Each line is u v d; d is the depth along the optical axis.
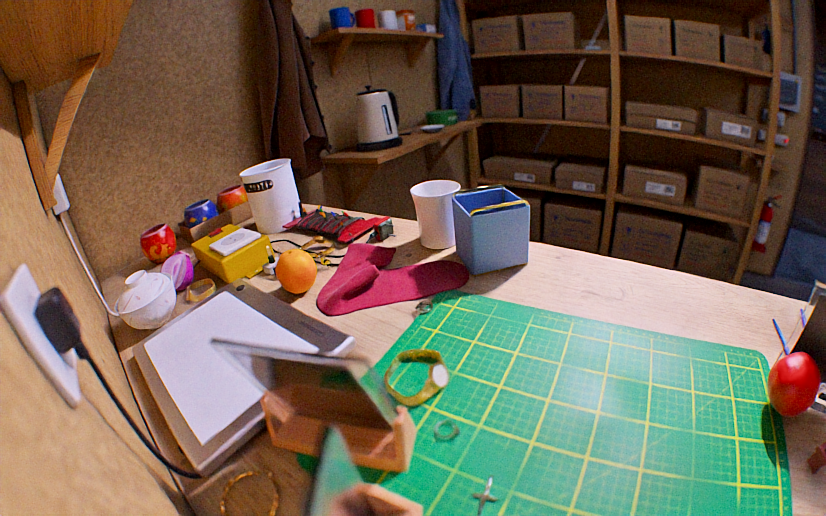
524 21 1.536
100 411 0.172
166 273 0.500
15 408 0.062
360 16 1.099
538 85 1.702
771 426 0.180
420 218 0.570
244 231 0.619
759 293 0.342
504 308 0.419
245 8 0.819
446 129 1.471
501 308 0.420
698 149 1.608
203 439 0.254
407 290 0.483
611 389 0.283
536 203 2.033
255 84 0.946
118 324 0.477
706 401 0.236
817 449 0.123
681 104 1.554
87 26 0.204
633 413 0.253
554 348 0.346
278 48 0.843
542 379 0.312
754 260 1.605
